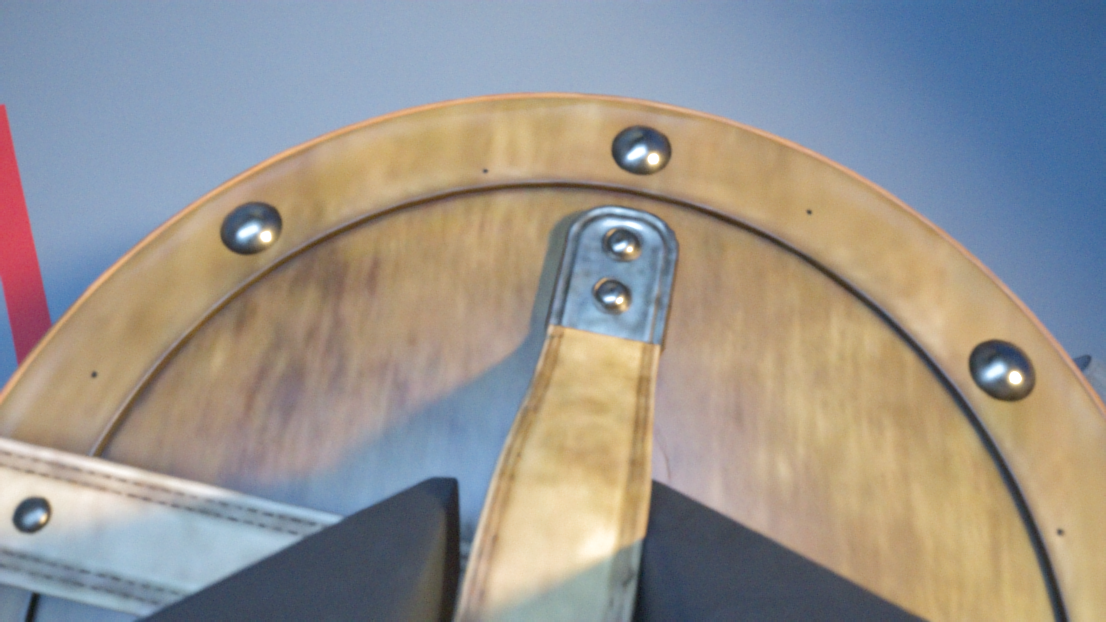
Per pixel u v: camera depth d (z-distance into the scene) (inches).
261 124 15.53
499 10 16.66
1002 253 14.34
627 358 5.10
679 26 16.47
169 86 15.92
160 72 16.06
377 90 15.85
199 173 15.09
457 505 4.23
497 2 16.75
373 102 15.73
